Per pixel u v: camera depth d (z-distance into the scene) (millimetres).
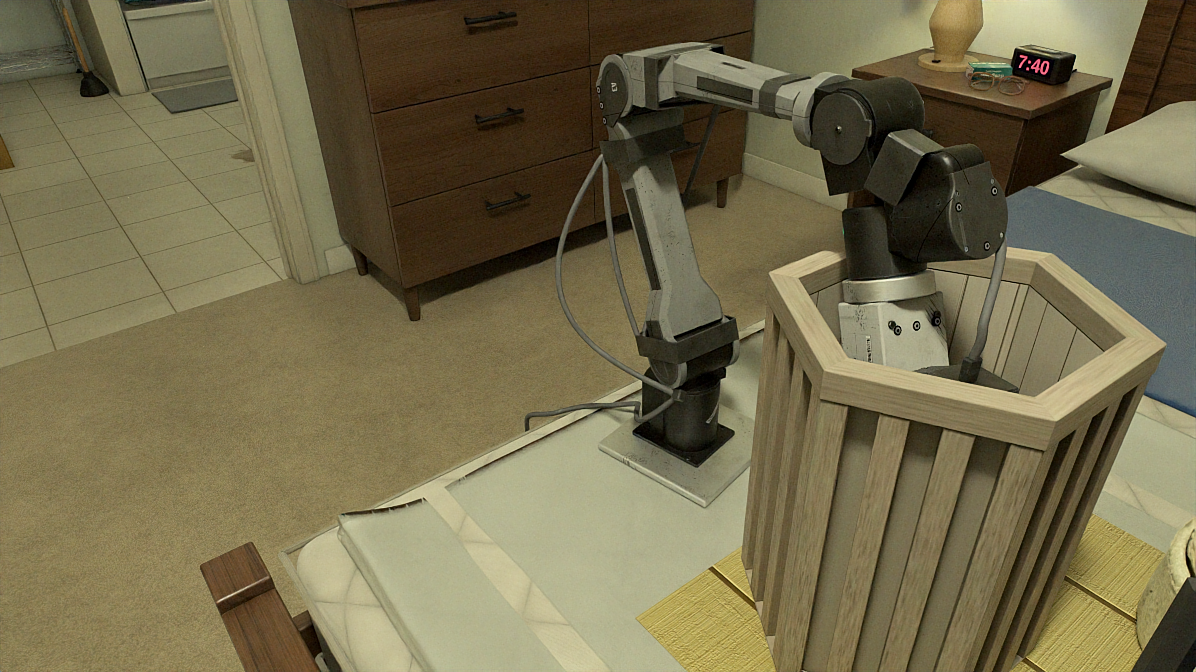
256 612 860
